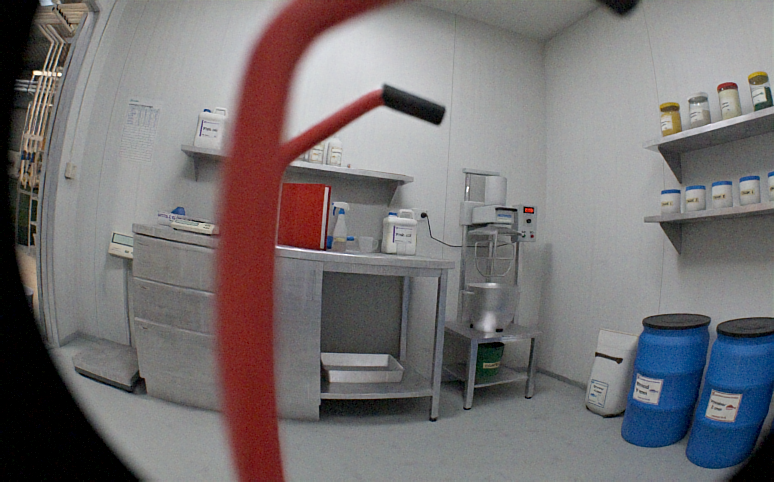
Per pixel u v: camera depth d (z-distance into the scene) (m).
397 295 2.467
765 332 0.931
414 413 1.888
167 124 2.035
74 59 1.482
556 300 2.702
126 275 1.719
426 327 2.506
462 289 2.545
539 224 2.967
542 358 2.699
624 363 1.741
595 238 2.450
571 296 2.562
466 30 2.973
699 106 1.580
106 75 1.857
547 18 2.879
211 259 1.519
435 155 2.714
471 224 2.621
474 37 2.991
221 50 2.232
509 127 2.985
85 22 1.521
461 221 2.626
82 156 1.730
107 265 1.724
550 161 3.031
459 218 2.659
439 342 1.874
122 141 1.882
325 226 1.893
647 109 2.146
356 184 2.476
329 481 1.076
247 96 0.129
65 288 1.427
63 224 1.476
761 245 1.300
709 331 1.477
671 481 0.893
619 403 1.688
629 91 2.302
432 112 0.532
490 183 2.490
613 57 2.457
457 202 2.726
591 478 1.093
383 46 2.684
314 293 1.645
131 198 1.872
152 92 2.007
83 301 1.582
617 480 1.030
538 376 2.585
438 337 1.876
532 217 2.649
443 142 2.752
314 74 2.466
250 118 0.128
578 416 1.780
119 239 1.728
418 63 2.768
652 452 1.187
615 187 2.346
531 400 2.102
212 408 1.421
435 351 1.865
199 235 1.514
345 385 1.765
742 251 1.404
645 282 1.981
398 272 1.860
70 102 1.465
